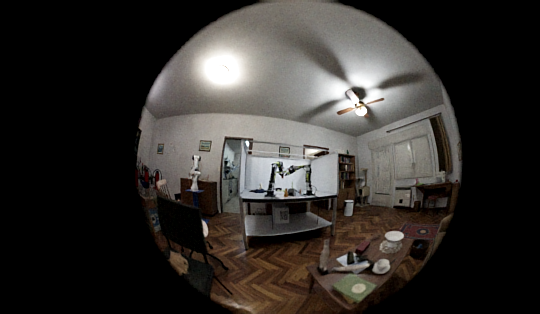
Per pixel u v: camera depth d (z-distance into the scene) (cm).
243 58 103.9
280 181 241.1
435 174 107.9
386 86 135.2
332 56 107.6
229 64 107.1
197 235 32.1
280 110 273.9
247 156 220.3
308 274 73.2
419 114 158.2
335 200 171.9
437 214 70.0
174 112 162.6
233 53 87.5
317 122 337.9
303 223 179.3
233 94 188.2
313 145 348.9
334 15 31.3
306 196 153.1
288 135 322.8
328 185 201.4
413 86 93.4
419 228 81.3
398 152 247.7
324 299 30.0
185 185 162.9
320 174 230.3
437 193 98.8
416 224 99.3
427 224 72.7
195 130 218.8
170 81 57.7
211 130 240.4
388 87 135.4
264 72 143.9
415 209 152.7
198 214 37.1
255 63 120.3
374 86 148.5
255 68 131.2
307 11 30.9
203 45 41.7
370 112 241.8
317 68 137.1
